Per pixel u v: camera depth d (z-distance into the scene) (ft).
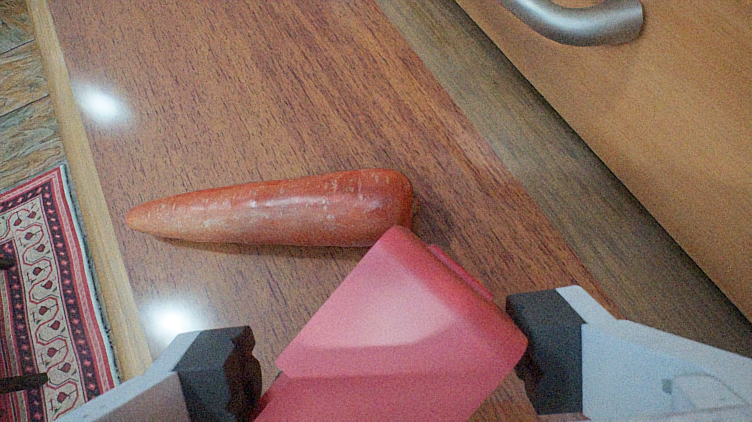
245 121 0.927
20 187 4.555
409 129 0.881
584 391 0.258
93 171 0.916
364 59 0.966
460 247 0.771
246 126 0.921
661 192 0.702
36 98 5.071
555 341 0.253
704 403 0.176
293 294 0.764
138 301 0.785
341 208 0.679
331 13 1.033
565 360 0.256
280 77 0.967
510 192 0.804
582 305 0.269
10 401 3.670
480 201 0.803
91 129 0.957
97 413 0.222
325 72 0.961
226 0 1.084
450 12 1.004
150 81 0.998
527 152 0.839
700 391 0.183
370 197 0.673
